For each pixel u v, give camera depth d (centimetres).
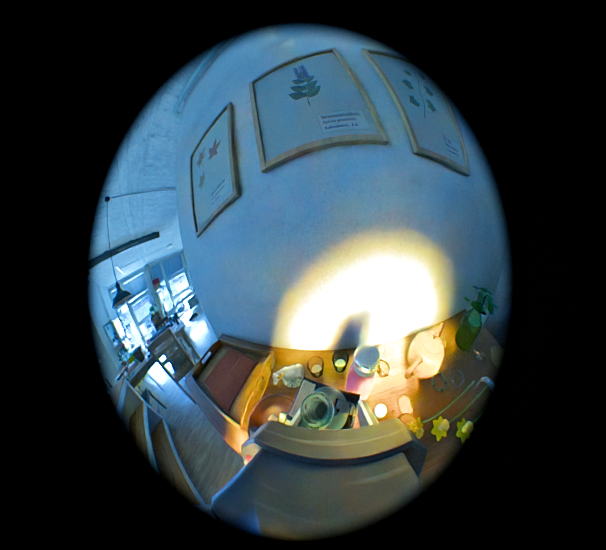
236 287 44.9
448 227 12.6
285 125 17.6
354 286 31.5
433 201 13.2
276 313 43.2
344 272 31.0
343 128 15.0
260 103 13.6
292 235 31.2
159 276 255.8
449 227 12.3
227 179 27.4
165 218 122.9
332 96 10.1
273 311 43.3
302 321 41.2
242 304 47.6
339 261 30.3
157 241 153.3
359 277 30.2
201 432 34.6
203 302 63.1
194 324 260.4
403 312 29.0
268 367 38.1
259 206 30.3
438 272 19.3
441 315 22.2
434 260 19.1
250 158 24.5
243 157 24.5
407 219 19.7
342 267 30.7
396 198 19.0
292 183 25.8
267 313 44.7
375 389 22.3
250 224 33.1
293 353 46.0
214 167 26.0
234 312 52.1
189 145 21.6
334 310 36.1
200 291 59.4
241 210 32.0
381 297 30.0
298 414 7.1
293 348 48.7
